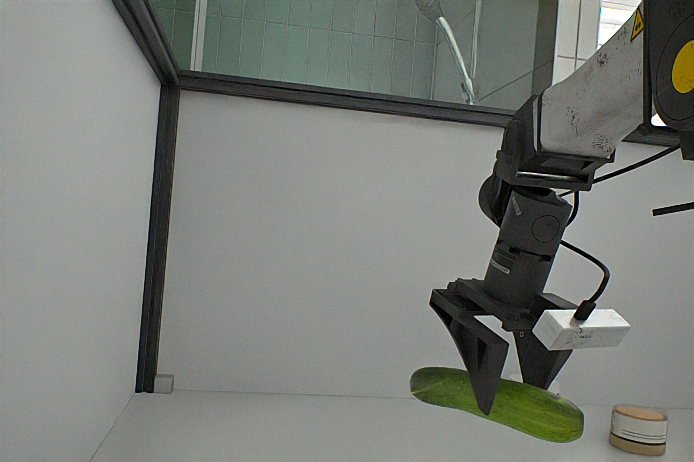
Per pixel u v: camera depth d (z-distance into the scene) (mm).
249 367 1098
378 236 1135
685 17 314
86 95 589
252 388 1099
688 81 307
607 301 1214
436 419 1028
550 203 559
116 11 682
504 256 578
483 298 587
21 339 466
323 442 870
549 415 561
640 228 1224
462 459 848
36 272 488
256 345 1100
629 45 401
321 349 1120
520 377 1118
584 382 1207
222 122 1086
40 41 454
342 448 852
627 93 410
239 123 1091
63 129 526
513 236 571
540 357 612
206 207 1083
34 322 493
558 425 557
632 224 1221
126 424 877
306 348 1115
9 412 454
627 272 1220
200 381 1084
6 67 396
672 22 325
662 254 1233
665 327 1236
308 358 1116
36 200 474
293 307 1110
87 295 658
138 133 874
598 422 1091
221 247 1088
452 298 612
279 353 1107
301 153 1110
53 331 546
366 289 1132
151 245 1039
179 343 1077
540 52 1383
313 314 1116
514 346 1182
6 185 412
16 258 442
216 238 1086
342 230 1124
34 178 465
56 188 521
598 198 1208
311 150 1113
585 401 1208
